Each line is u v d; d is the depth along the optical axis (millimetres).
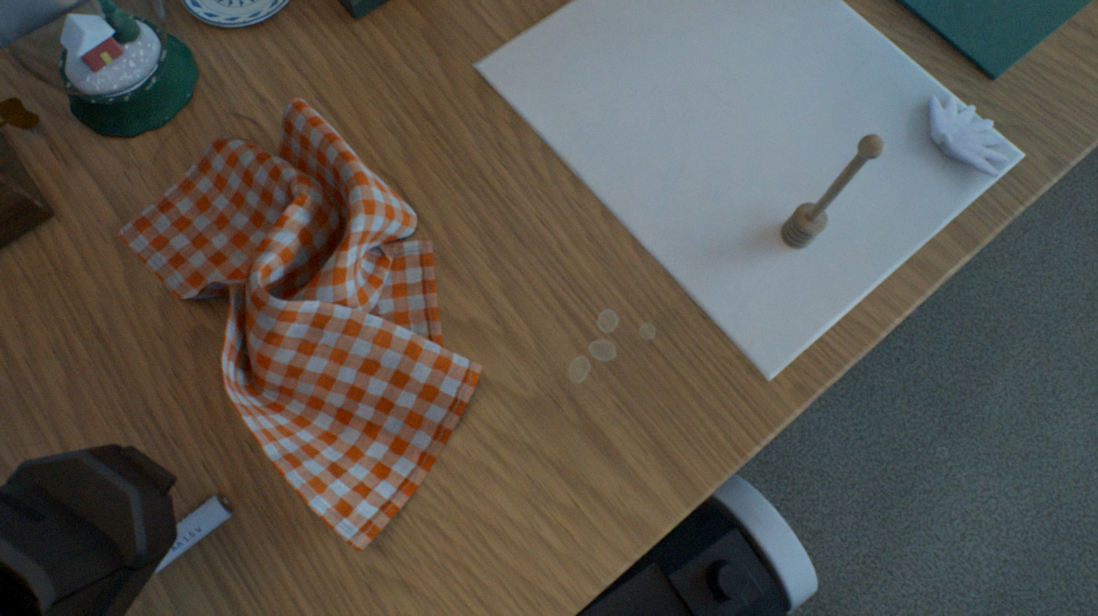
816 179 466
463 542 390
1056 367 1207
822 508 1127
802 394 418
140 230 449
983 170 463
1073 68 497
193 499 396
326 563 386
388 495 387
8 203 419
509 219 455
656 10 511
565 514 395
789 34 505
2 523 218
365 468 396
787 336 430
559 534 392
